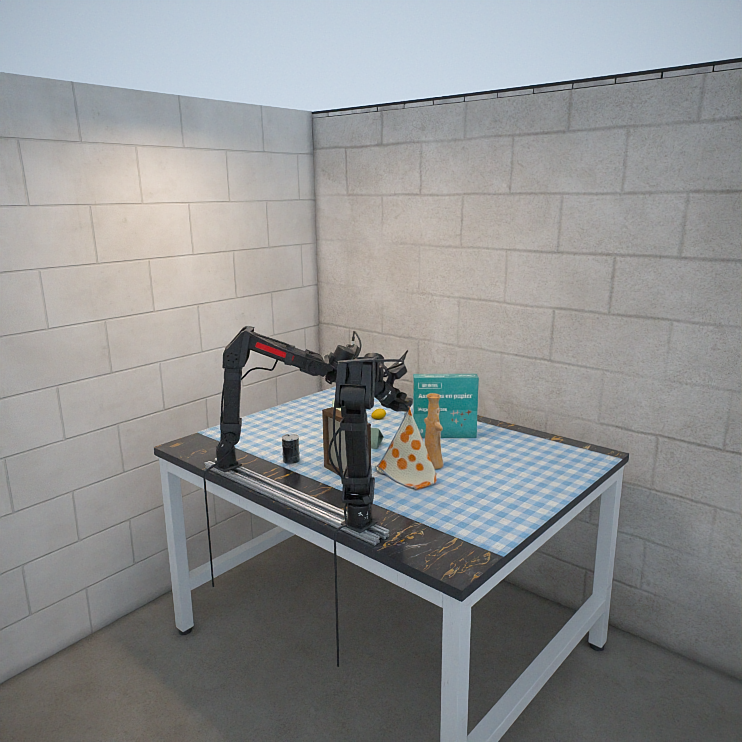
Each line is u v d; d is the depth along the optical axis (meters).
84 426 2.328
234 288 2.741
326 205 2.978
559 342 2.386
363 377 1.550
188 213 2.509
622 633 2.465
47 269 2.137
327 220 2.994
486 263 2.509
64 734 2.049
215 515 2.874
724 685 2.216
